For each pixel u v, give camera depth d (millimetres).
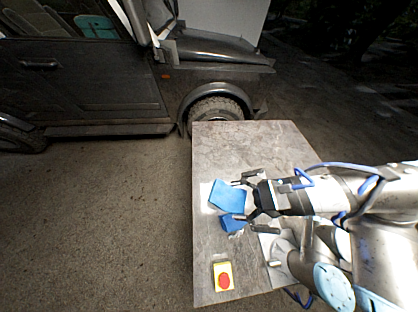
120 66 776
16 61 687
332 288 236
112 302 803
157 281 884
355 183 132
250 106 1119
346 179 140
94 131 1208
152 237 1045
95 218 1094
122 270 902
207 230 459
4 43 610
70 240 984
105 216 1111
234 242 442
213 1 1519
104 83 864
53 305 772
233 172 619
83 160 1440
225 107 1046
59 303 780
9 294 782
